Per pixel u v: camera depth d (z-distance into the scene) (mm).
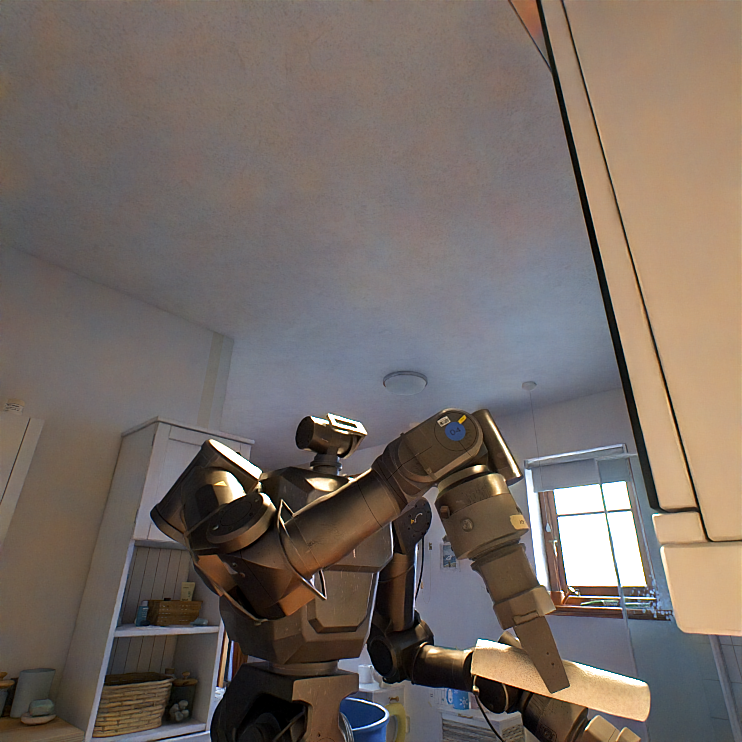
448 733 2707
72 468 1790
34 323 1834
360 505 528
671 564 200
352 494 536
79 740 1278
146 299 2166
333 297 2123
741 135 237
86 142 1403
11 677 1504
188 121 1333
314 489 795
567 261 1863
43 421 1614
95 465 1851
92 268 1961
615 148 285
